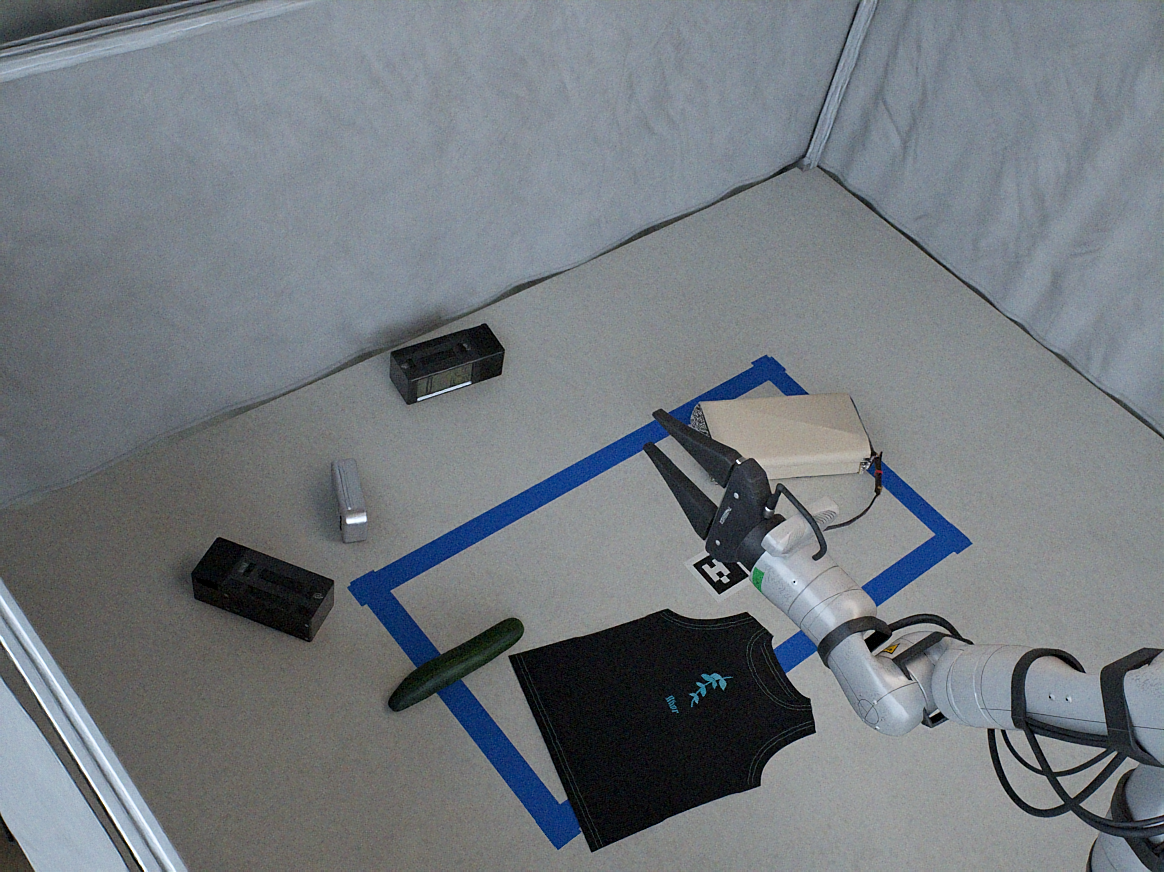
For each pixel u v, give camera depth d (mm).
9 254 1414
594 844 1513
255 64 1455
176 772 1493
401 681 1609
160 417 1757
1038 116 2054
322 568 1695
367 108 1614
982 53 2087
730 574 1798
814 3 2116
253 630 1622
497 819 1516
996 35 2056
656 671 1674
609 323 2082
